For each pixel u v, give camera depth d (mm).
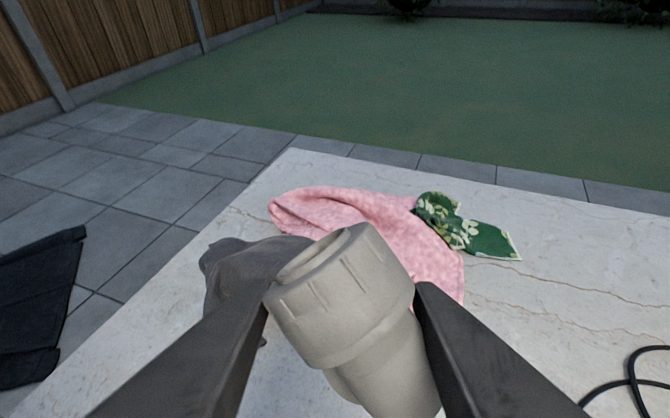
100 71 3162
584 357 360
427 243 454
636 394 322
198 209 1806
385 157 2154
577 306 408
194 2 3919
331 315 78
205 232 536
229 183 1988
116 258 1546
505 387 63
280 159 703
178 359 69
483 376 66
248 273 381
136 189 1975
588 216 532
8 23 2490
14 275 1471
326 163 684
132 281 1437
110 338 397
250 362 83
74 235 1666
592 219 526
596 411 319
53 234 1666
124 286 1417
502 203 565
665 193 1768
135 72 3463
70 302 1364
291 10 5888
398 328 87
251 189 623
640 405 315
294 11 5983
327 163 684
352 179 636
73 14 2862
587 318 395
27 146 2456
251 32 5022
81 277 1465
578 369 350
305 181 637
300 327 81
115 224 1735
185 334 78
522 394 61
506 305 412
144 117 2793
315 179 641
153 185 2001
